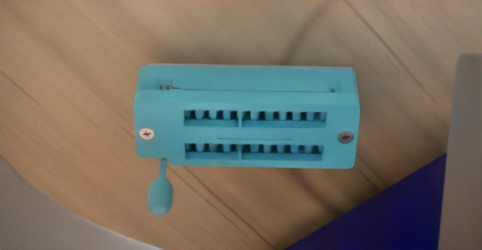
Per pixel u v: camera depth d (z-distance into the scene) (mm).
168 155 194
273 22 195
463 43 197
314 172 217
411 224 197
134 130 210
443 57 199
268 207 223
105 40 197
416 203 200
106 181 218
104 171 217
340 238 209
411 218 198
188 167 216
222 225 226
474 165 137
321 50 198
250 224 226
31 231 74
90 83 203
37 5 192
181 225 226
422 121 209
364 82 203
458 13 193
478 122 134
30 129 210
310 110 188
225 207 223
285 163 195
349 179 218
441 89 204
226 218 225
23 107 207
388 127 210
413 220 198
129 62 200
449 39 197
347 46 198
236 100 187
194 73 194
